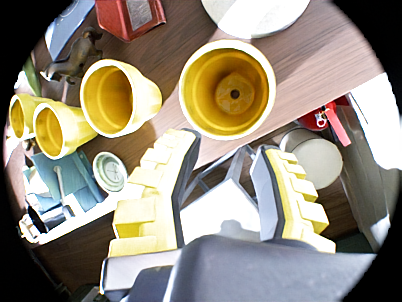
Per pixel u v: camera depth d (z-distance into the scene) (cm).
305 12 20.7
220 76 24.8
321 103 23.5
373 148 51.0
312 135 83.6
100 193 41.6
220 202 55.3
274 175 8.1
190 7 24.8
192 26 25.6
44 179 31.9
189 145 9.1
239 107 26.2
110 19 24.3
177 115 30.5
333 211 114.5
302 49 22.3
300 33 21.8
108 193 41.4
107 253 209.7
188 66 18.3
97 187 41.6
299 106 24.6
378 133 43.9
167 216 5.4
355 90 46.5
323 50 21.5
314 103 23.8
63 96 37.4
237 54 18.9
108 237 197.8
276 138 113.0
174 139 9.1
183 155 8.3
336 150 72.1
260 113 19.6
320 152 73.2
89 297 222.0
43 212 38.2
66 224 52.7
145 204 5.5
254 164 10.6
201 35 25.6
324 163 73.3
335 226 116.9
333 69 21.8
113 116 27.7
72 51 25.9
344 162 89.1
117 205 5.3
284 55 23.2
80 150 40.3
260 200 8.7
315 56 22.1
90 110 25.0
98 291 235.9
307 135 84.9
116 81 26.8
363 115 48.6
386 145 41.7
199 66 19.9
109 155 35.6
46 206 36.1
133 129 24.4
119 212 5.1
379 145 46.0
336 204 112.7
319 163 73.9
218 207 56.1
